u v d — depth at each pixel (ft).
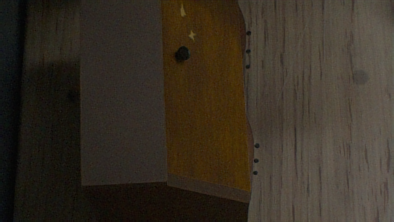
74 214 1.611
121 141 1.257
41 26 1.722
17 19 1.721
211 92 1.357
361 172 1.607
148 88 1.278
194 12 1.379
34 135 1.658
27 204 1.620
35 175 1.635
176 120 1.299
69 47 1.706
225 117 1.361
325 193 1.599
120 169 1.245
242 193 1.337
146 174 1.241
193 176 1.292
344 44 1.680
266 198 1.602
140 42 1.299
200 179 1.298
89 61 1.294
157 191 1.274
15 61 1.703
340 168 1.611
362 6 1.701
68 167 1.637
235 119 1.373
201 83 1.349
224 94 1.373
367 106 1.642
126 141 1.256
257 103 1.654
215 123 1.345
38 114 1.669
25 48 1.711
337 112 1.642
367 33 1.684
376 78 1.657
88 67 1.292
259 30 1.697
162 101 1.271
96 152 1.254
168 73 1.313
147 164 1.245
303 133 1.633
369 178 1.603
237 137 1.366
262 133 1.637
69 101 1.674
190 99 1.327
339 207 1.590
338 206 1.591
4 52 1.618
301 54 1.678
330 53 1.676
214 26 1.398
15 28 1.704
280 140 1.632
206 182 1.298
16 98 1.709
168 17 1.342
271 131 1.638
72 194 1.622
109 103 1.274
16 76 1.710
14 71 1.694
